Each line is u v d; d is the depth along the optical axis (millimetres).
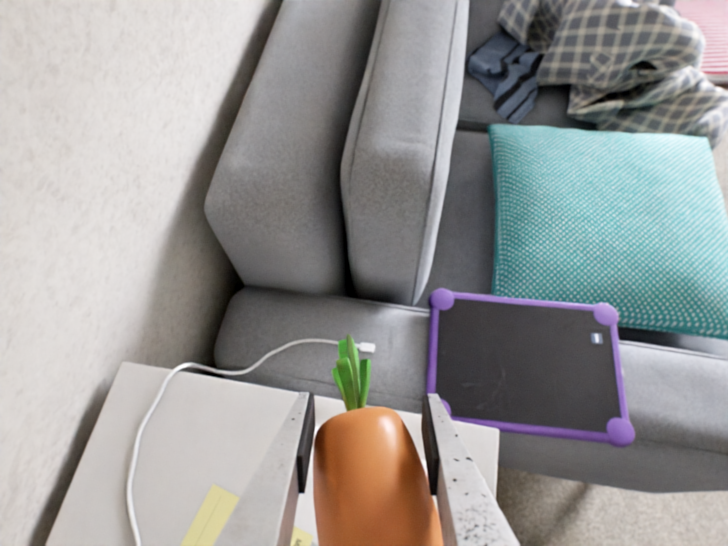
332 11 722
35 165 376
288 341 678
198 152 635
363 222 576
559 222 798
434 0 640
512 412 610
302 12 723
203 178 661
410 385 649
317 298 716
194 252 668
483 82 1114
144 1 478
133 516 426
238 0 685
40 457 430
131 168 498
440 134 551
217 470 444
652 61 932
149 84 507
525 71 1121
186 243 641
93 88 426
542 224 803
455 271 903
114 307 505
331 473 155
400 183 522
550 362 638
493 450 445
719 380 637
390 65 587
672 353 666
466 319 668
